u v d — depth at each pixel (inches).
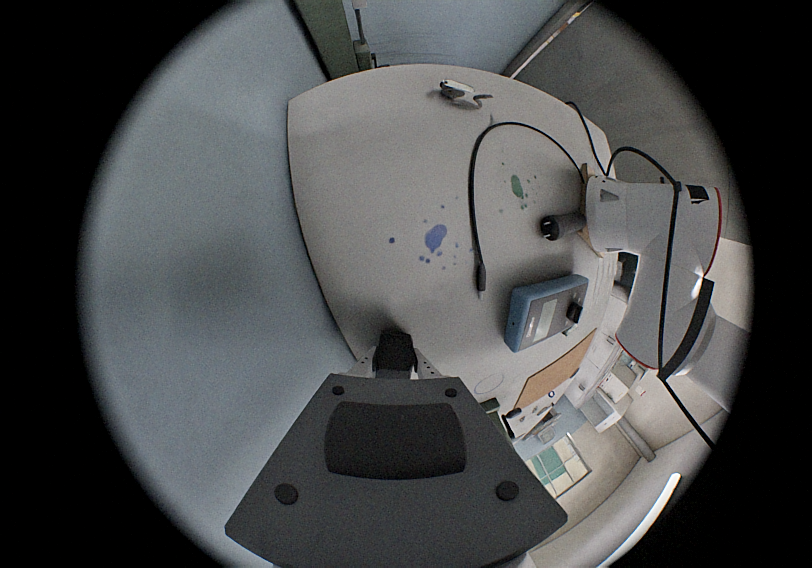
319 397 2.01
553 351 10.05
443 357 8.17
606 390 38.84
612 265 7.98
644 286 2.30
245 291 2.50
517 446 61.49
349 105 3.45
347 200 5.13
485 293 7.05
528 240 6.34
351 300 6.52
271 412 1.99
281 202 4.17
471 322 7.53
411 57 10.52
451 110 3.96
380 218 5.53
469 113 4.02
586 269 7.49
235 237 2.22
